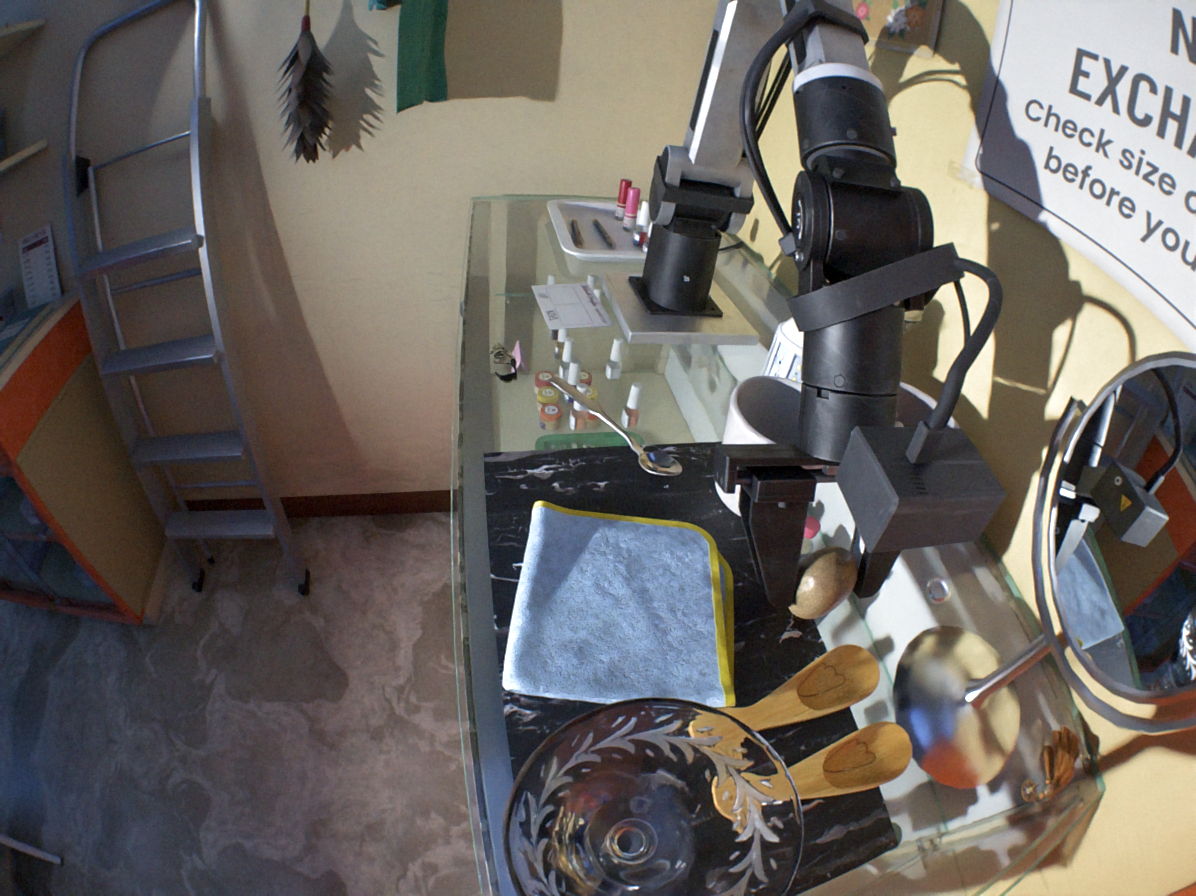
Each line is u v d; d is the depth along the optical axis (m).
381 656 1.151
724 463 0.264
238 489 1.281
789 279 0.683
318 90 0.611
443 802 0.913
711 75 0.353
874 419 0.238
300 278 0.918
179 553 1.067
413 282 0.995
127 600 0.905
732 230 0.490
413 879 0.762
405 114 0.743
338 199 0.826
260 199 0.772
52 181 0.503
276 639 1.118
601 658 0.266
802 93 0.219
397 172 0.821
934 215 0.397
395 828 0.843
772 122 0.648
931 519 0.175
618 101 0.804
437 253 0.962
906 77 0.370
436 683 1.126
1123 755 0.175
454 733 1.041
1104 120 0.168
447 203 0.892
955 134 0.337
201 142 0.588
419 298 1.025
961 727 0.228
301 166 0.755
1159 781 0.126
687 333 0.517
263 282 0.897
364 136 0.752
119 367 0.741
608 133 0.849
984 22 0.239
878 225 0.210
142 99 0.510
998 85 0.258
